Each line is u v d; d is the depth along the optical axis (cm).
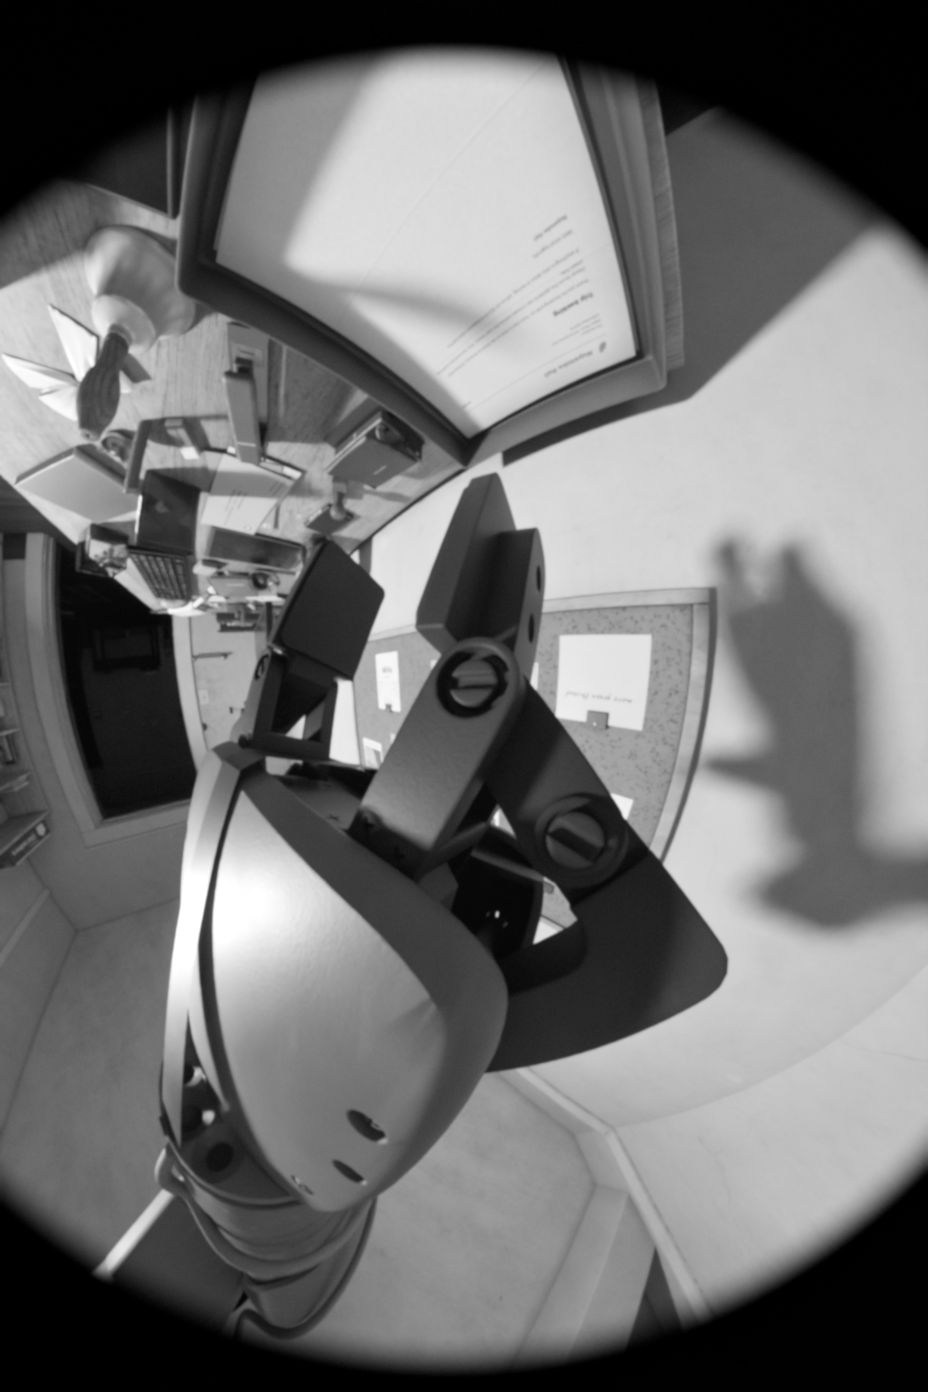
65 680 76.6
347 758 83.8
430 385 15.7
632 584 21.0
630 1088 19.8
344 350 11.0
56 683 68.6
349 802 5.5
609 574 22.4
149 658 223.0
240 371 9.3
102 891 81.7
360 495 35.5
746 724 15.3
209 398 11.7
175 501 21.1
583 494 21.8
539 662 29.1
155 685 250.5
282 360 10.7
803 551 9.2
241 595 71.1
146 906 103.7
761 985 11.0
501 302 7.5
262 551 47.8
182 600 62.0
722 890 16.4
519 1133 32.4
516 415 19.5
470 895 5.1
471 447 24.5
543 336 9.9
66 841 68.9
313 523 40.4
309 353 9.4
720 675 16.6
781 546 10.4
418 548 42.7
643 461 16.4
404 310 8.2
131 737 228.8
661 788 20.7
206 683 142.4
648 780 21.6
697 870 18.6
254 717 5.6
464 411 19.1
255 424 14.3
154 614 232.8
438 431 21.2
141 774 238.9
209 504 27.1
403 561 46.4
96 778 190.0
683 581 17.4
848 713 8.5
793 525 9.2
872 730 7.0
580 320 7.9
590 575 23.9
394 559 48.4
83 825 78.3
